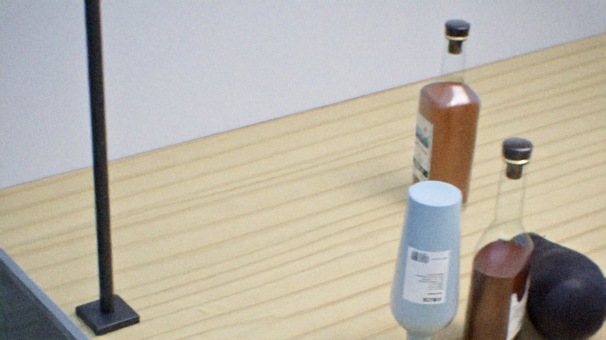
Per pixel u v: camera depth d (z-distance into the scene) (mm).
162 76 2047
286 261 1837
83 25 1929
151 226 1904
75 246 1850
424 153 1922
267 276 1803
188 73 2071
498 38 2421
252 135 2157
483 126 2216
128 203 1957
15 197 1959
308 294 1770
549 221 1957
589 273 1637
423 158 1928
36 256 1825
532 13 2441
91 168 2043
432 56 2349
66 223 1902
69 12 1906
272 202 1975
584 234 1928
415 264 1542
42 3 1876
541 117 2253
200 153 2098
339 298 1764
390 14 2249
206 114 2128
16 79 1908
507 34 2430
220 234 1892
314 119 2215
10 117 1931
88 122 2010
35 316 2360
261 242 1878
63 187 1990
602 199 2019
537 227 1941
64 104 1972
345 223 1931
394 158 2108
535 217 1965
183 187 2003
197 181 2021
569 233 1929
